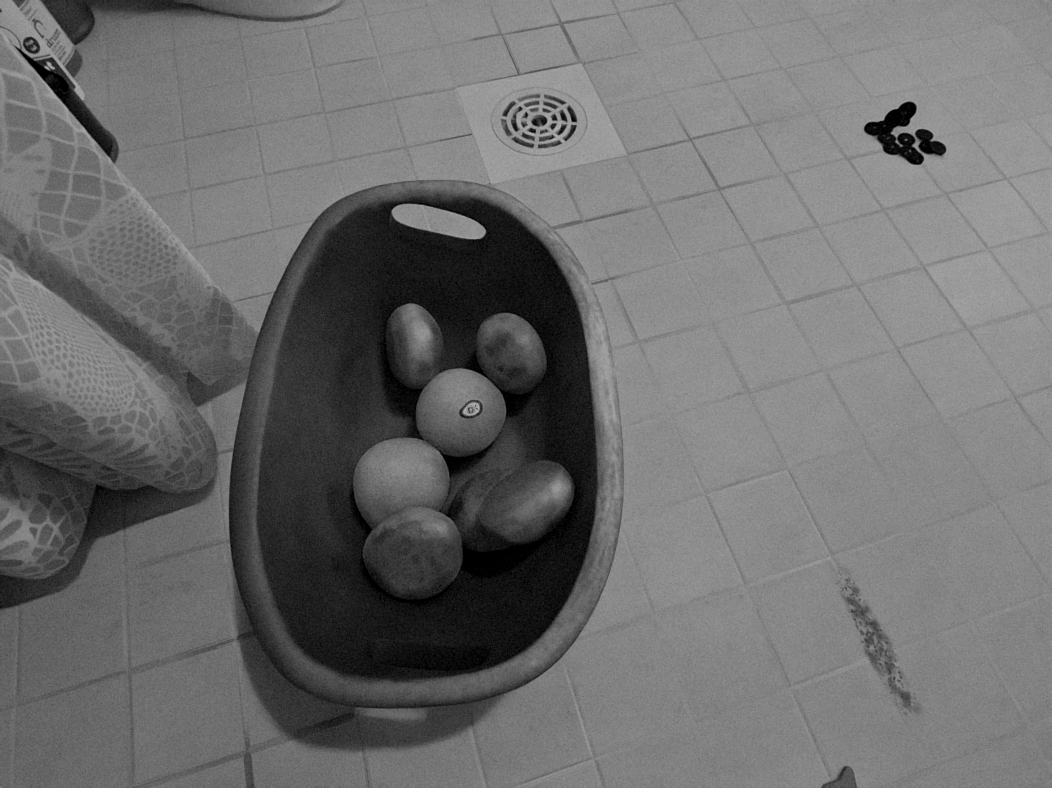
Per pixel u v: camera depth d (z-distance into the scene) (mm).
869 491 616
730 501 609
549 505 429
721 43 901
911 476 624
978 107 853
